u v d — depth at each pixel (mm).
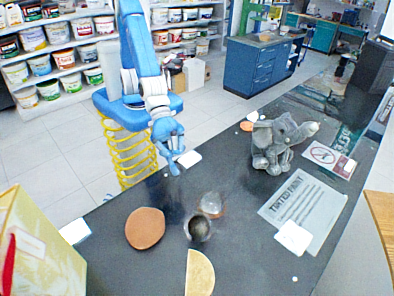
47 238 373
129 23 621
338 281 1123
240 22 3085
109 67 915
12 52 2258
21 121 2707
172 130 583
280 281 531
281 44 3244
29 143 2377
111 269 534
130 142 1198
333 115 1204
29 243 303
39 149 2309
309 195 754
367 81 1456
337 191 773
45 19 2368
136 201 704
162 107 613
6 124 2641
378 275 824
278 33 3569
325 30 5517
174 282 522
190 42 4149
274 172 787
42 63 2571
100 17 2863
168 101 627
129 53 809
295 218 680
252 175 818
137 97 953
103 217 650
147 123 917
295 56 4051
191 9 3828
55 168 2110
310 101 1319
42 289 310
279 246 607
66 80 2890
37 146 2346
